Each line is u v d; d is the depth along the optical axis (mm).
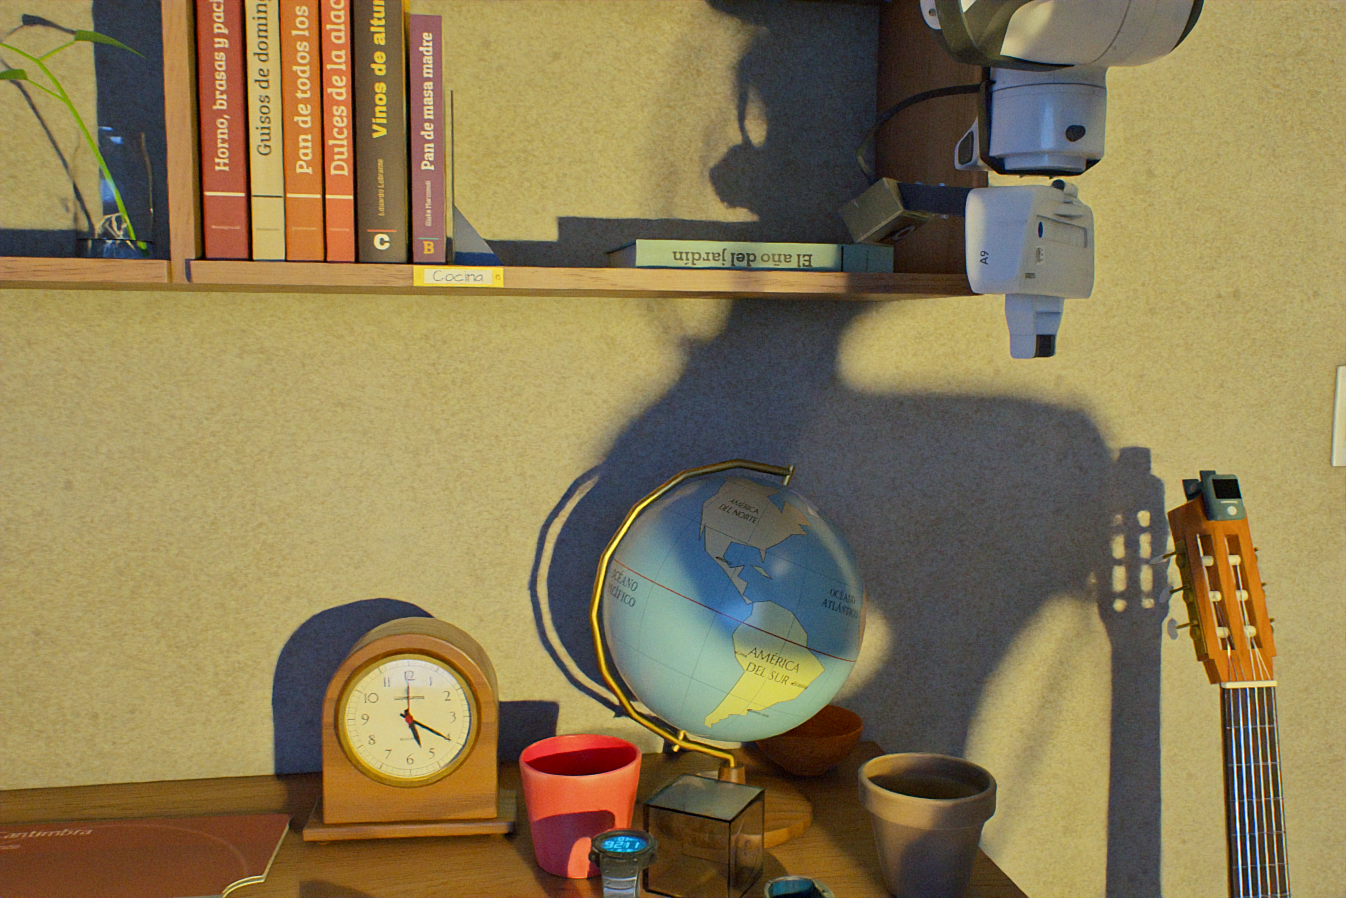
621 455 1280
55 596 1194
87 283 960
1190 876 1458
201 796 1187
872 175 968
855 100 1286
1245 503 1419
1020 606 1381
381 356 1226
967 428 1347
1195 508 1168
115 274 924
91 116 1155
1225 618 1141
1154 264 1367
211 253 960
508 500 1264
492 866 1038
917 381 1331
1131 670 1415
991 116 868
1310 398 1419
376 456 1235
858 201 933
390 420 1234
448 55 1207
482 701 1082
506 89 1220
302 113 954
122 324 1179
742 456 1304
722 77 1258
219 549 1217
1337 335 1417
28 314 1163
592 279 989
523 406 1257
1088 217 936
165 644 1217
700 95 1256
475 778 1088
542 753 1074
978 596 1371
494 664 1279
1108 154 1343
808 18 1268
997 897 991
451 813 1089
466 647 1091
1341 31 1378
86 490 1189
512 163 1229
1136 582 1404
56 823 1110
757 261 1043
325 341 1214
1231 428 1405
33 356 1168
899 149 1221
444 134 1039
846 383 1317
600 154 1244
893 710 1366
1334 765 1477
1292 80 1373
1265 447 1416
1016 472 1363
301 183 960
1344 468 1437
